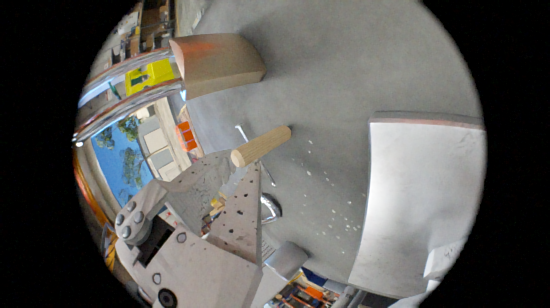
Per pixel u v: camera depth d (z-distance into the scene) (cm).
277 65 7.8
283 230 17.6
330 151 8.1
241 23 7.6
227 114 14.0
